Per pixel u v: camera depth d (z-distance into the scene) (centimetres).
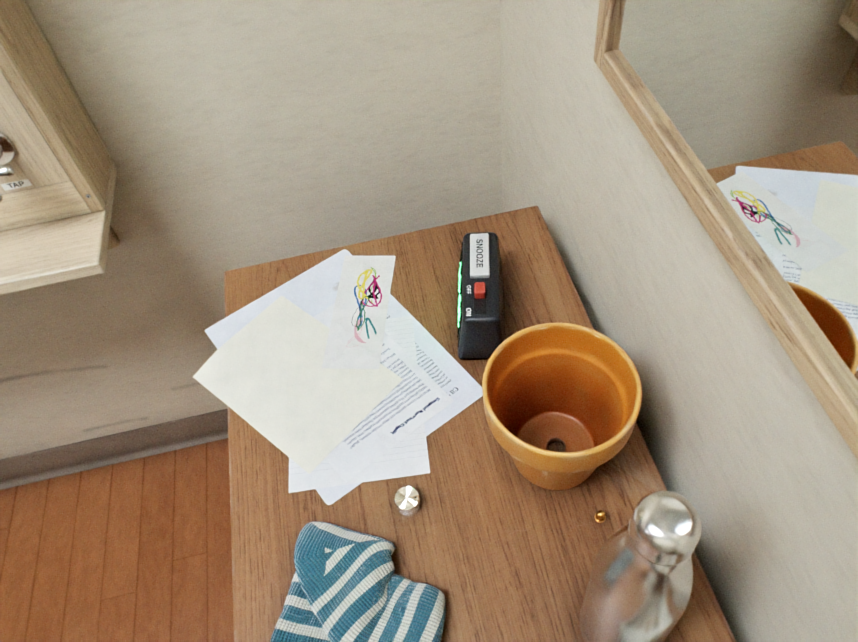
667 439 73.3
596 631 55.0
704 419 62.9
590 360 68.1
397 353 81.9
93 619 146.7
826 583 48.7
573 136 82.2
